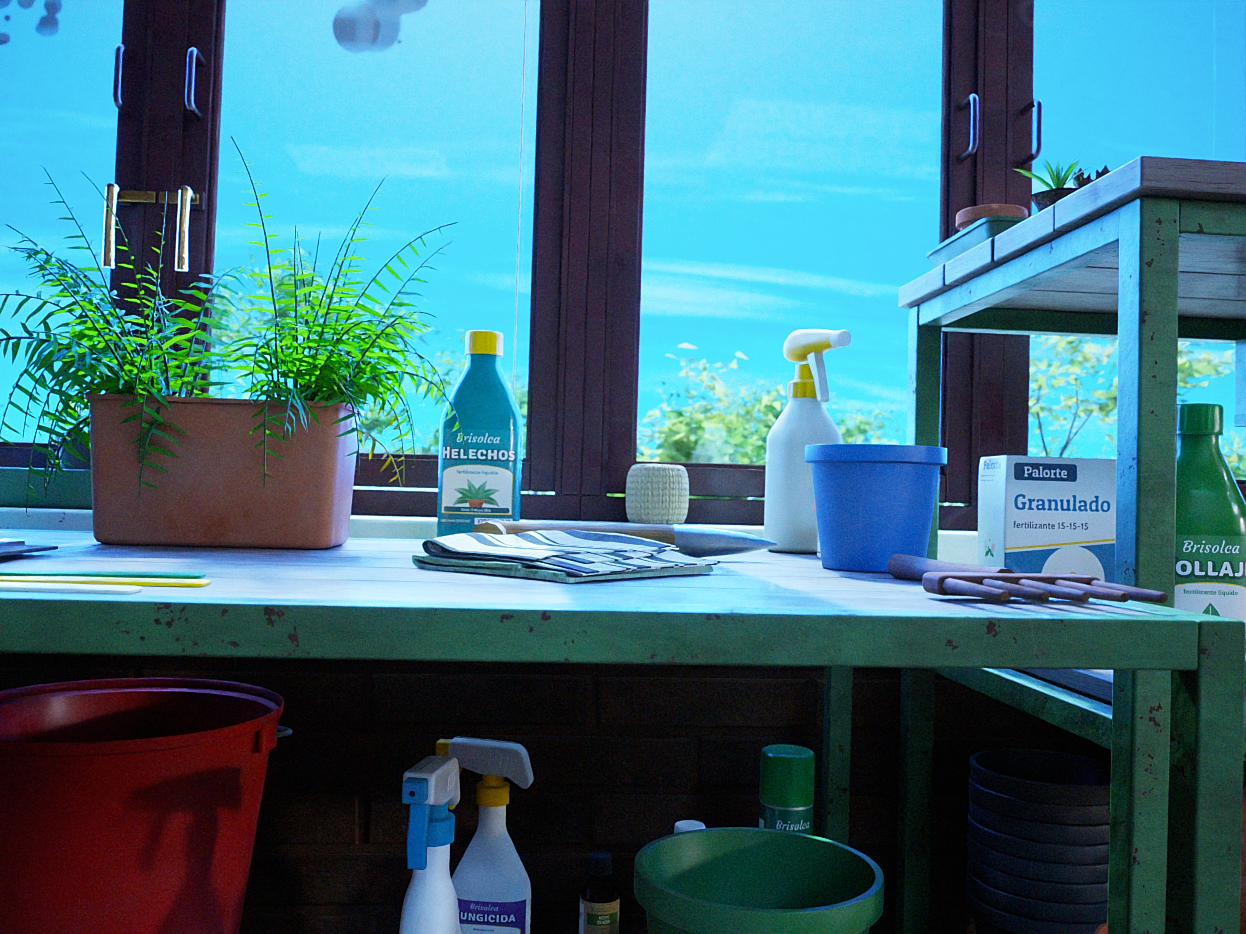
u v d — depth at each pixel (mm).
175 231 1299
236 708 1070
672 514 1258
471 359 1079
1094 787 996
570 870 1217
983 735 1267
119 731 1073
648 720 1227
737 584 664
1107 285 1056
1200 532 800
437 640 485
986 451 1378
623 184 1355
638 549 754
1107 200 773
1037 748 1265
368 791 1206
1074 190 929
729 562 890
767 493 1099
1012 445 1389
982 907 1041
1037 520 1073
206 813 885
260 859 1188
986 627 507
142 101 1308
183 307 1002
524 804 1215
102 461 880
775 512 1083
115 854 838
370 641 483
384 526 1188
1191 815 517
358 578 629
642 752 1226
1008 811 1019
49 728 1034
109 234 1251
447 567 704
